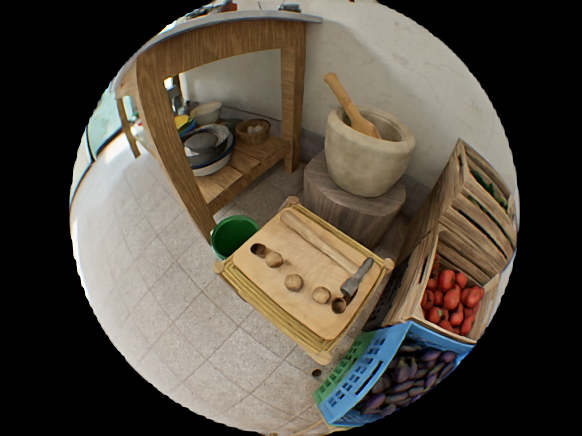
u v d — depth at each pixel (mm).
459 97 389
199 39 282
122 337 432
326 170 669
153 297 631
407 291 435
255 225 659
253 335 591
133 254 746
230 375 478
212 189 719
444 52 271
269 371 505
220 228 657
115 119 1484
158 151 392
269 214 924
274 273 396
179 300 645
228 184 735
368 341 452
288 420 343
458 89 367
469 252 419
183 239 824
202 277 719
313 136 977
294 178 1077
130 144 1143
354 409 251
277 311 362
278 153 897
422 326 316
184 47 269
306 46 633
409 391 221
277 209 943
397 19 285
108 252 723
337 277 391
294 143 950
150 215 904
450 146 558
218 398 391
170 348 502
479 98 294
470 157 484
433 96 479
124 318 517
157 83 277
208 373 467
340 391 332
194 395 367
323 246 411
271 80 879
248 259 414
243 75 946
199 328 585
